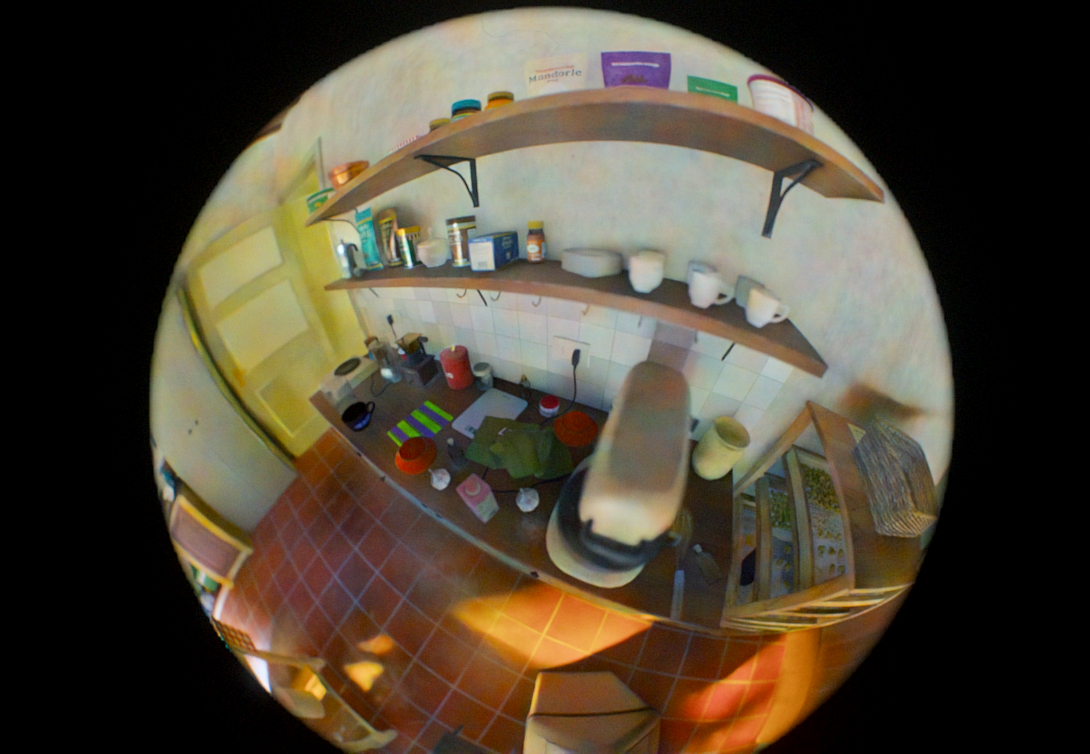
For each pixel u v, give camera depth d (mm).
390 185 482
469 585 1101
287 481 1352
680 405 332
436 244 543
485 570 1170
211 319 583
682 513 544
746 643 721
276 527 1100
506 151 392
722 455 521
